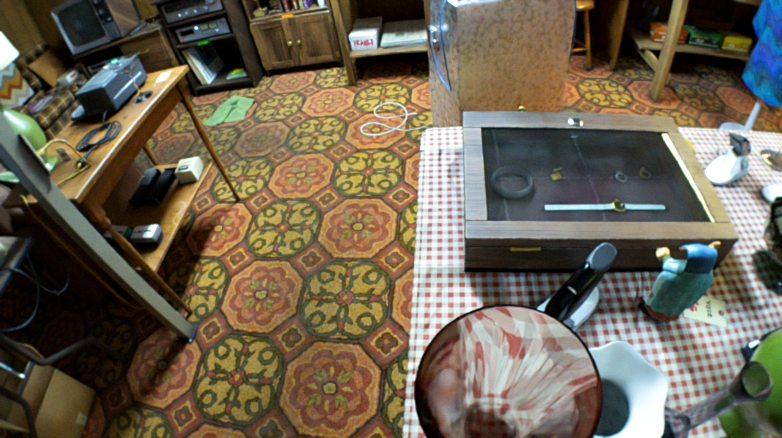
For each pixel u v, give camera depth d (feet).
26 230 3.596
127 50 7.835
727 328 1.362
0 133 2.060
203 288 4.952
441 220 2.030
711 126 5.833
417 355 1.558
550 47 3.989
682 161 1.742
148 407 3.849
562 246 1.563
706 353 1.318
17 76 7.525
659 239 1.448
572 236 1.526
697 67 7.278
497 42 3.802
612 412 1.194
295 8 7.785
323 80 8.407
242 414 3.745
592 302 1.547
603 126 1.979
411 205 5.468
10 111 2.762
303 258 5.087
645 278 1.616
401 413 3.601
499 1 3.463
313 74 8.699
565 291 1.390
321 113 7.445
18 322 4.882
